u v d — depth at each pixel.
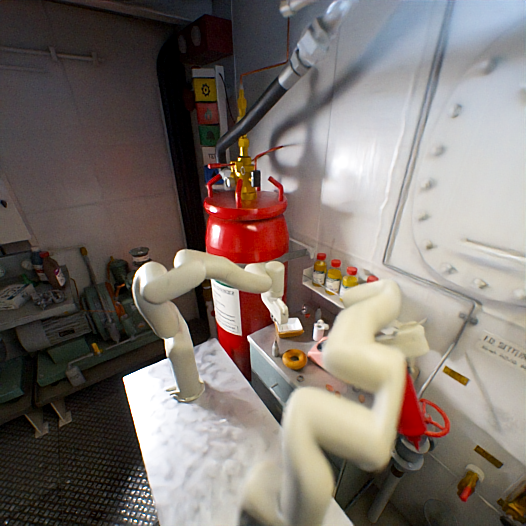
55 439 1.671
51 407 1.861
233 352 1.442
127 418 1.794
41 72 1.411
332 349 0.466
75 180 1.686
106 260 1.994
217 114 1.361
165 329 0.886
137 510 1.365
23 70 1.372
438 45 0.652
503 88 0.576
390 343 0.731
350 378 0.453
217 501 0.793
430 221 0.780
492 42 0.578
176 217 2.177
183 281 0.758
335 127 0.970
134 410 1.045
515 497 0.795
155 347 2.003
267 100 0.866
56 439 1.672
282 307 1.000
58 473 1.508
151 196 1.995
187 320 2.688
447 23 0.637
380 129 0.842
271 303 1.051
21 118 1.437
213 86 1.300
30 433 1.703
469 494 0.821
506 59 0.559
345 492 1.163
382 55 0.772
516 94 0.563
